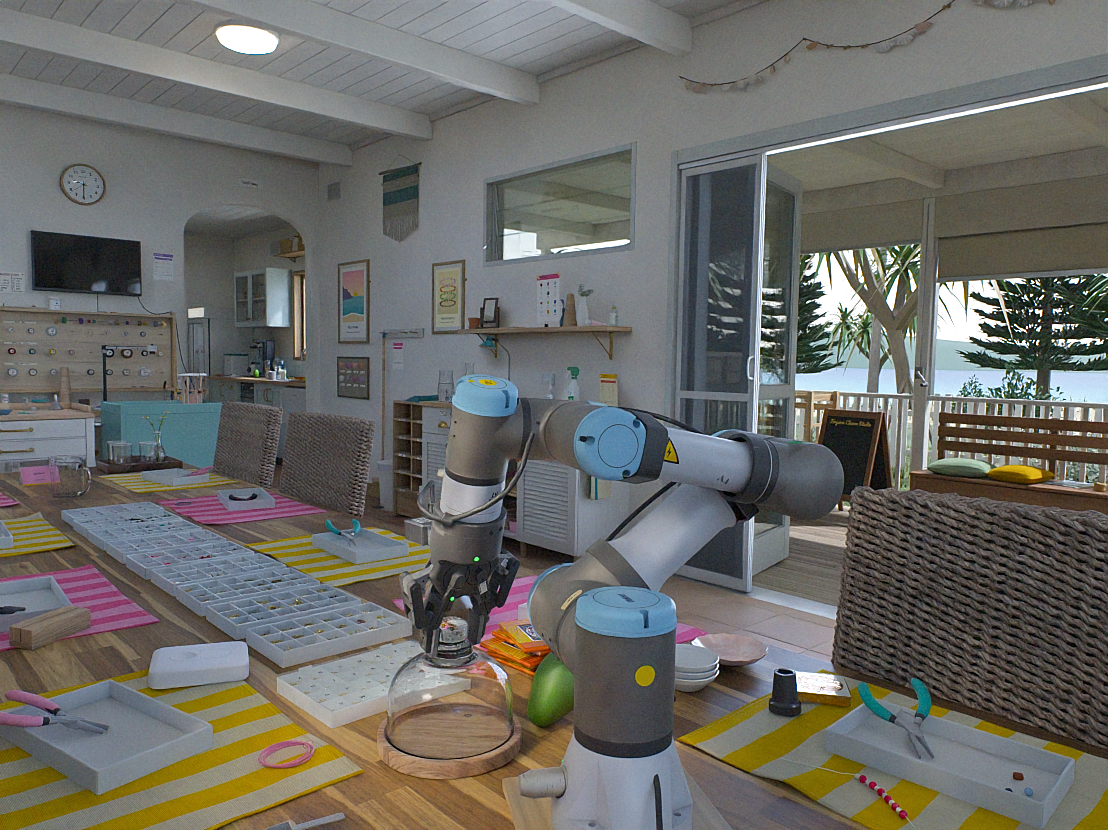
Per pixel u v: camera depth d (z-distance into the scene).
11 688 1.033
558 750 0.894
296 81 5.281
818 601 4.032
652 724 0.695
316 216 7.353
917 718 0.925
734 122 4.062
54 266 5.948
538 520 4.624
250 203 6.944
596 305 4.820
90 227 6.144
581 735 0.713
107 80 5.324
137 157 6.329
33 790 0.793
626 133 4.594
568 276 4.988
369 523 2.085
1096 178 5.245
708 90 4.170
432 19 4.274
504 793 0.797
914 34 3.393
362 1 4.071
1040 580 1.025
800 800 0.800
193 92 5.543
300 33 4.059
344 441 2.334
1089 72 2.936
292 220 7.213
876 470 6.153
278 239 9.684
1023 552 1.040
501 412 0.777
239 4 3.842
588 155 4.817
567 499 4.438
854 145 5.036
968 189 5.818
